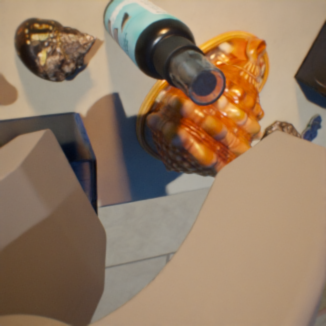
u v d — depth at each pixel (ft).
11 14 0.817
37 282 0.359
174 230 4.194
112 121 1.101
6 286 0.315
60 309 0.395
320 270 0.180
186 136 0.927
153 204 3.829
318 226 0.203
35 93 0.960
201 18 1.008
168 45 0.629
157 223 4.021
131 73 1.033
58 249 0.386
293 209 0.218
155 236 4.136
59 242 0.386
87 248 0.447
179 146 0.938
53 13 0.856
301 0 1.084
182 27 0.672
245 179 0.248
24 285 0.340
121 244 4.012
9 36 0.846
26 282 0.343
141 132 1.125
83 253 0.433
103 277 0.481
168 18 0.675
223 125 0.914
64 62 0.834
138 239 4.063
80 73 0.977
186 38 0.665
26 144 0.365
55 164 0.400
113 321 0.173
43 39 0.799
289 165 0.258
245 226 0.210
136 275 4.435
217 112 0.925
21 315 0.233
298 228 0.203
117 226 3.827
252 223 0.211
